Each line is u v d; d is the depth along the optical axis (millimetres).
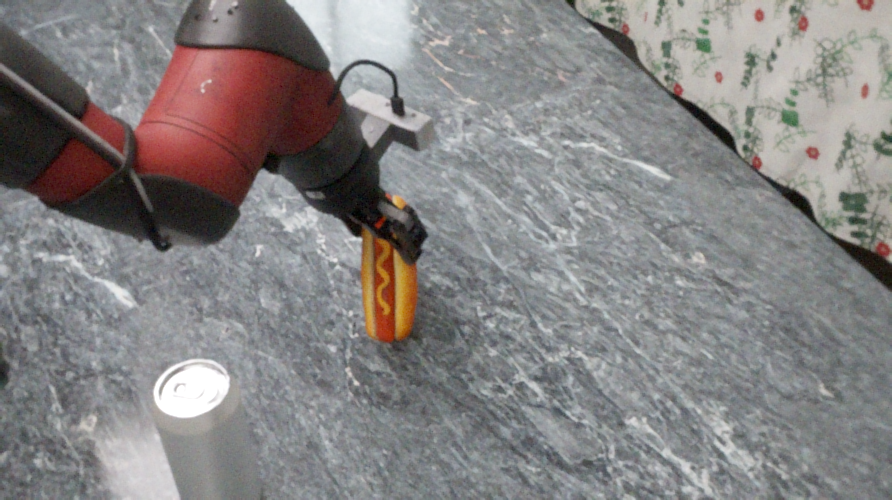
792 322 922
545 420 817
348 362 868
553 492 757
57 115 469
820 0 972
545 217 1053
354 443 793
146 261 980
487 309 929
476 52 1371
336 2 1501
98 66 1316
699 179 1118
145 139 529
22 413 814
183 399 638
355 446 791
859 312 935
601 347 890
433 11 1481
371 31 1421
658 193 1093
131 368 858
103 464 772
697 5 1185
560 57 1363
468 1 1513
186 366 660
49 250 991
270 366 863
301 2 1499
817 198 1064
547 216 1054
